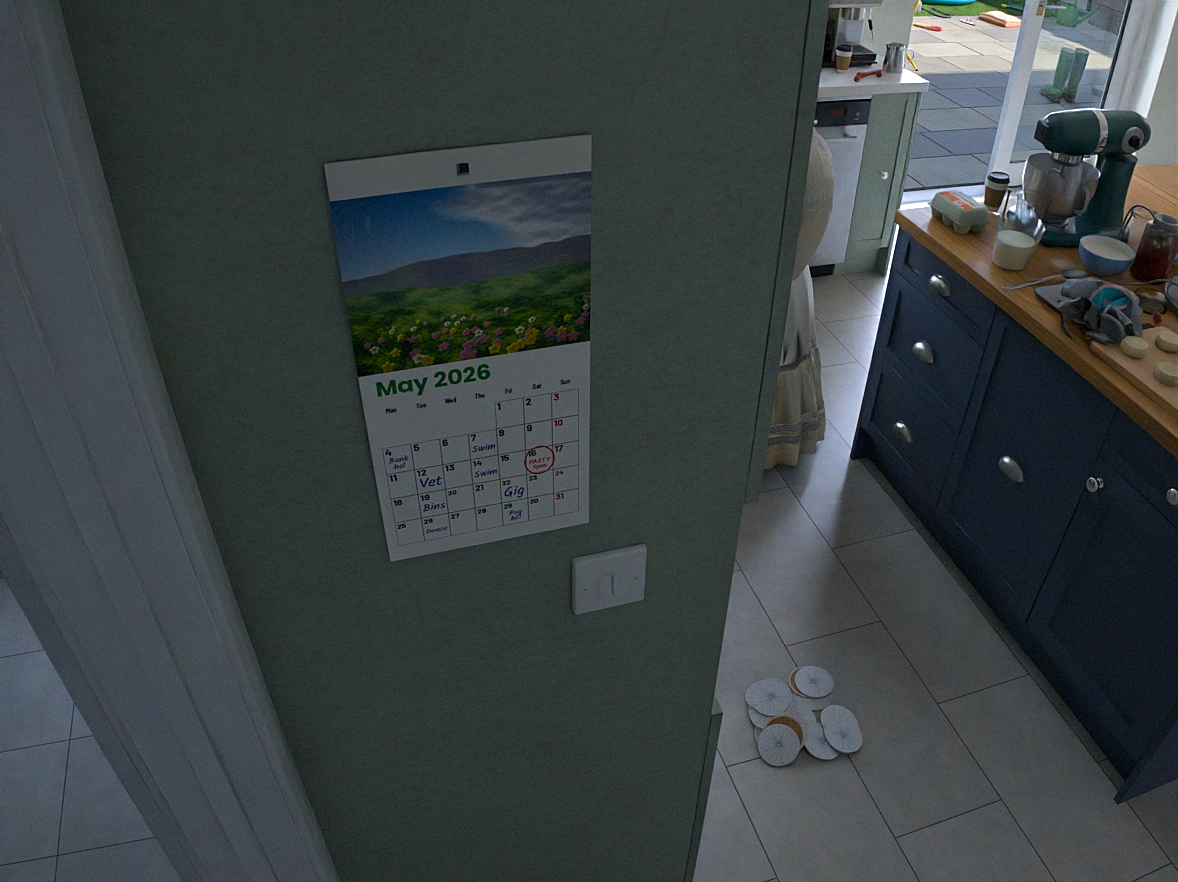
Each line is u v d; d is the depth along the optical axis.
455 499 0.920
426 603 1.003
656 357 0.896
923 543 2.820
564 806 1.338
